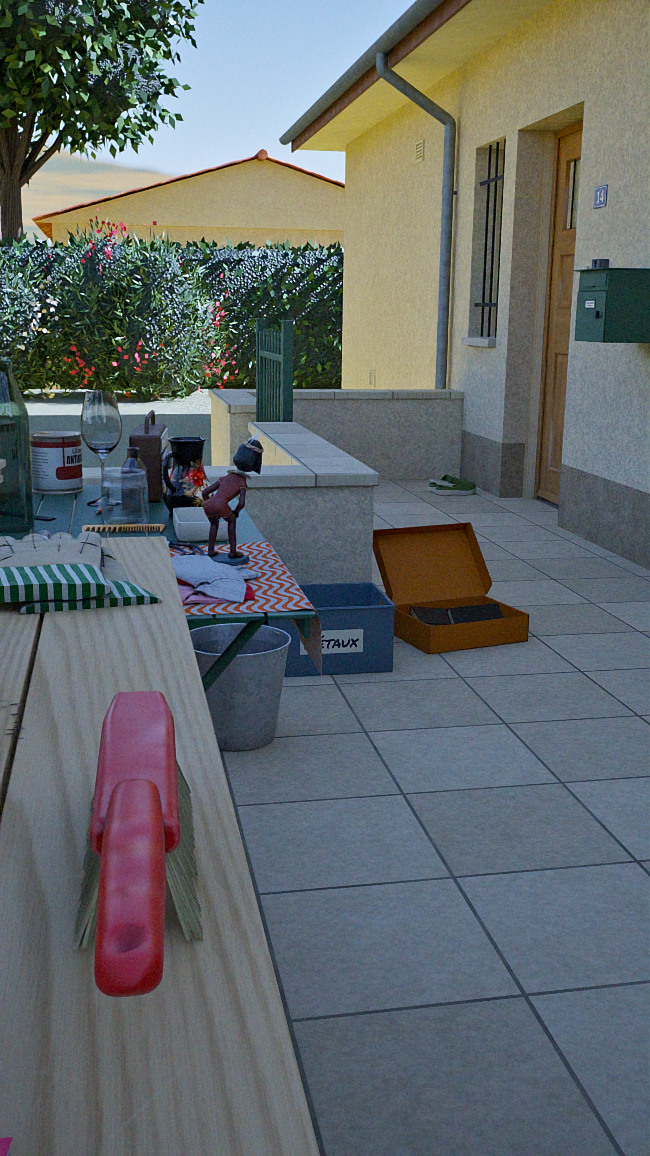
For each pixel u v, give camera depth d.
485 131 6.870
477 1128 1.535
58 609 0.960
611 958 1.947
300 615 1.443
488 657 3.646
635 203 4.954
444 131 7.370
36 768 0.632
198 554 1.785
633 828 2.443
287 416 5.253
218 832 0.558
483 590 4.051
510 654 3.682
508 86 6.457
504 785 2.656
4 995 0.423
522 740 2.939
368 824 2.443
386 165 9.312
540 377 6.702
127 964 0.320
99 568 1.061
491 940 1.997
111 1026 0.406
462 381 7.478
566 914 2.088
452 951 1.961
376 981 1.870
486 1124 1.543
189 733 0.687
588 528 5.557
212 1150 0.346
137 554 1.188
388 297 9.387
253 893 0.500
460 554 4.090
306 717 3.083
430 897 2.141
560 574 4.831
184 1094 0.371
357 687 3.336
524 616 3.798
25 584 0.950
